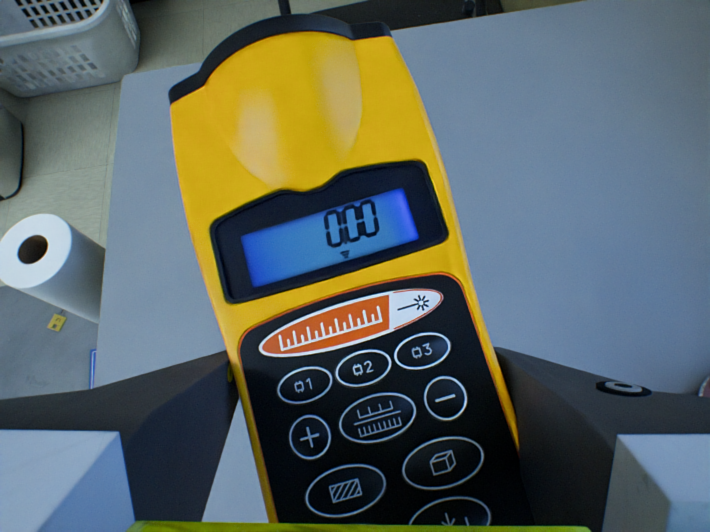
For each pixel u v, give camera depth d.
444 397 0.100
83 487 0.053
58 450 0.057
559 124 0.508
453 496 0.096
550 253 0.455
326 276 0.108
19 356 0.769
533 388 0.088
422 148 0.111
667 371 0.405
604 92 0.518
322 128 0.111
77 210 1.412
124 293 0.480
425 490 0.097
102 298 0.480
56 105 1.579
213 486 0.404
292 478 0.099
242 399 0.104
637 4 0.561
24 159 1.505
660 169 0.477
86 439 0.059
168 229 0.503
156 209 0.514
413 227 0.110
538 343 0.424
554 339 0.424
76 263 0.588
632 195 0.469
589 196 0.473
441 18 0.960
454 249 0.106
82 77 1.610
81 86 1.586
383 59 0.118
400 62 0.117
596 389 0.080
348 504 0.098
